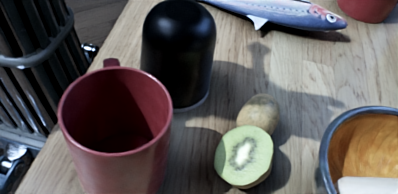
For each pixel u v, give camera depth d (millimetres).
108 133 324
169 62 302
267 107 315
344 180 275
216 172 319
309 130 363
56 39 799
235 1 465
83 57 945
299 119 371
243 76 403
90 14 1837
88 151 211
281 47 444
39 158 308
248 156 293
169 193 301
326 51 449
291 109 379
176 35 287
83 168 237
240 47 435
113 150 317
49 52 783
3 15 686
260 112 312
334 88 407
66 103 239
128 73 262
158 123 291
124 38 421
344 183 272
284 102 384
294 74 415
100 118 299
